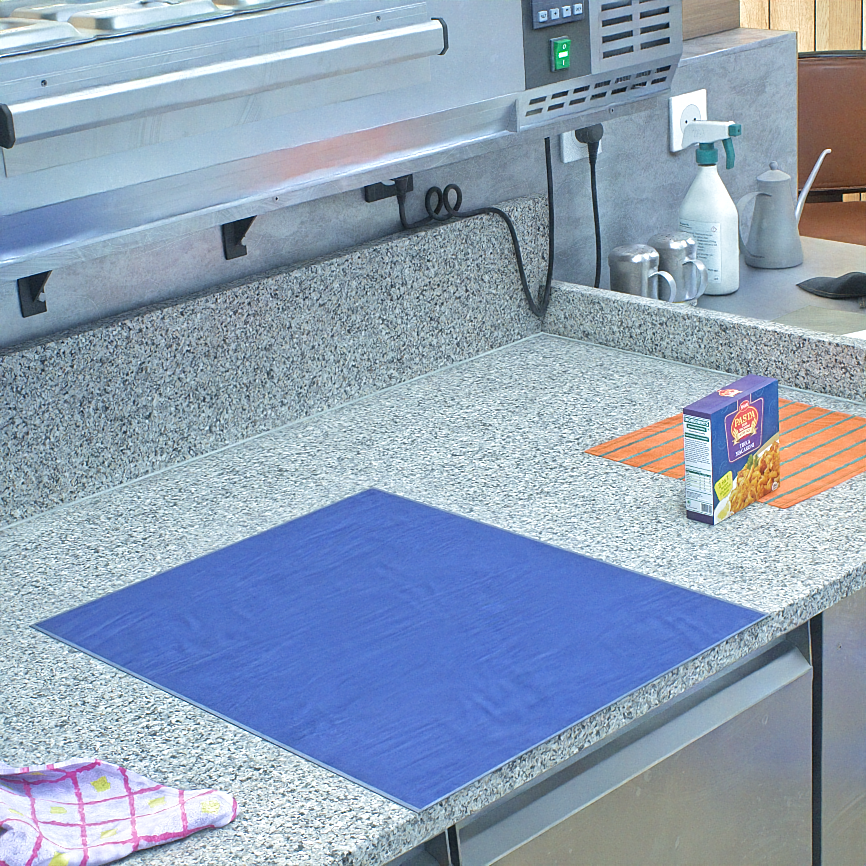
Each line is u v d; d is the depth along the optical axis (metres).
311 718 1.740
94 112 1.885
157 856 1.540
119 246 2.019
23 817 1.533
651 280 2.799
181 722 1.752
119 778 1.634
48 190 1.898
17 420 2.211
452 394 2.580
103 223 1.972
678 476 2.243
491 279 2.717
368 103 2.168
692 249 2.849
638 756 1.843
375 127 2.183
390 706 1.752
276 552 2.106
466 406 2.530
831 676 2.043
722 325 2.564
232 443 2.443
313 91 2.105
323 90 2.115
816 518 2.101
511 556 2.054
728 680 1.953
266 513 2.220
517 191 2.777
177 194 2.022
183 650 1.890
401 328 2.612
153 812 1.589
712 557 2.021
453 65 2.249
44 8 2.057
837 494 2.161
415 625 1.909
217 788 1.636
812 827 2.102
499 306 2.739
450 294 2.665
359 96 2.153
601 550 2.057
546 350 2.737
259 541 2.139
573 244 2.884
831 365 2.454
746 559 2.010
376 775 1.636
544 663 1.813
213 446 2.422
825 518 2.099
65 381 2.247
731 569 1.989
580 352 2.717
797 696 2.004
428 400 2.563
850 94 4.163
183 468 2.379
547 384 2.593
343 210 2.550
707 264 2.925
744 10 4.428
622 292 2.803
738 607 1.900
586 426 2.427
